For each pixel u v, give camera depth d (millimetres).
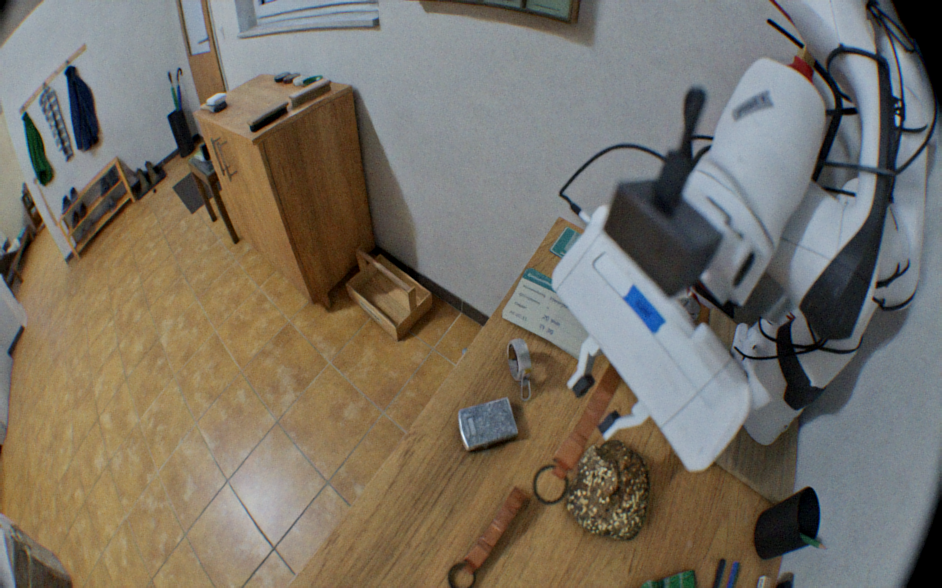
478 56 729
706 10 346
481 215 1067
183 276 1583
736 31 327
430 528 331
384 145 1147
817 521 181
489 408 401
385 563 305
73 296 1474
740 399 155
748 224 147
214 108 994
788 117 113
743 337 449
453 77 812
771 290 541
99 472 833
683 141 98
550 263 570
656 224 104
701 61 418
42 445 737
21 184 1582
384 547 316
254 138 811
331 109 1006
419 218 1276
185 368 1240
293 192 1035
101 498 764
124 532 723
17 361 973
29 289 1519
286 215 1051
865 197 86
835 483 195
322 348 1345
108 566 587
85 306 1420
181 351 1291
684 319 191
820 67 187
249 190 1116
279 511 949
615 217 121
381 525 331
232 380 1231
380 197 1354
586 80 610
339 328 1406
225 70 1567
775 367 313
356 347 1354
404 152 1108
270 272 1595
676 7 385
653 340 216
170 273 1599
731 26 328
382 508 343
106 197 1994
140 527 768
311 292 1325
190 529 837
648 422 399
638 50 495
